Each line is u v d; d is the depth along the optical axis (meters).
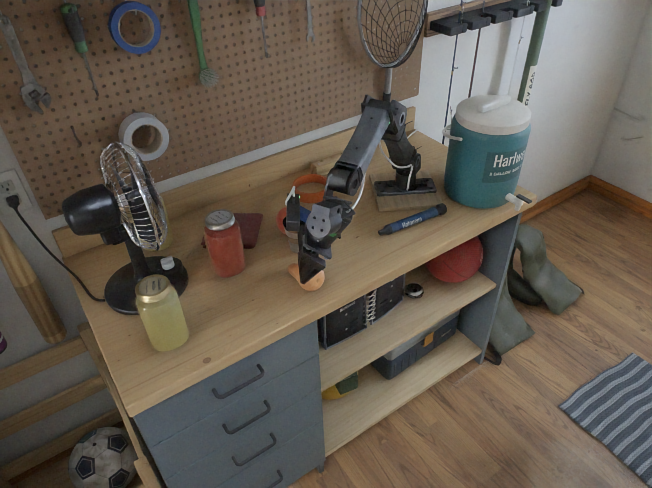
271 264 1.375
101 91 1.239
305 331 1.287
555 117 2.563
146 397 1.062
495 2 1.863
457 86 2.018
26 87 1.119
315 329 1.308
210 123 1.451
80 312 1.563
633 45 2.636
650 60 2.616
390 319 1.757
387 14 1.512
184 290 1.301
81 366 1.672
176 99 1.357
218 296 1.285
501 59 2.087
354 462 1.846
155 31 1.201
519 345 2.239
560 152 2.781
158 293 1.054
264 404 1.352
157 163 1.421
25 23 1.081
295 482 1.795
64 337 1.473
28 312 1.381
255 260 1.389
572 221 2.922
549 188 2.928
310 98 1.605
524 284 2.434
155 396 1.073
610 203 3.049
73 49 1.158
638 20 2.538
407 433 1.929
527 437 1.903
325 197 1.141
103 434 1.665
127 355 1.147
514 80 2.211
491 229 1.793
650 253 2.689
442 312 1.775
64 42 1.141
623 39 2.549
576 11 2.209
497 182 1.476
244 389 1.266
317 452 1.676
